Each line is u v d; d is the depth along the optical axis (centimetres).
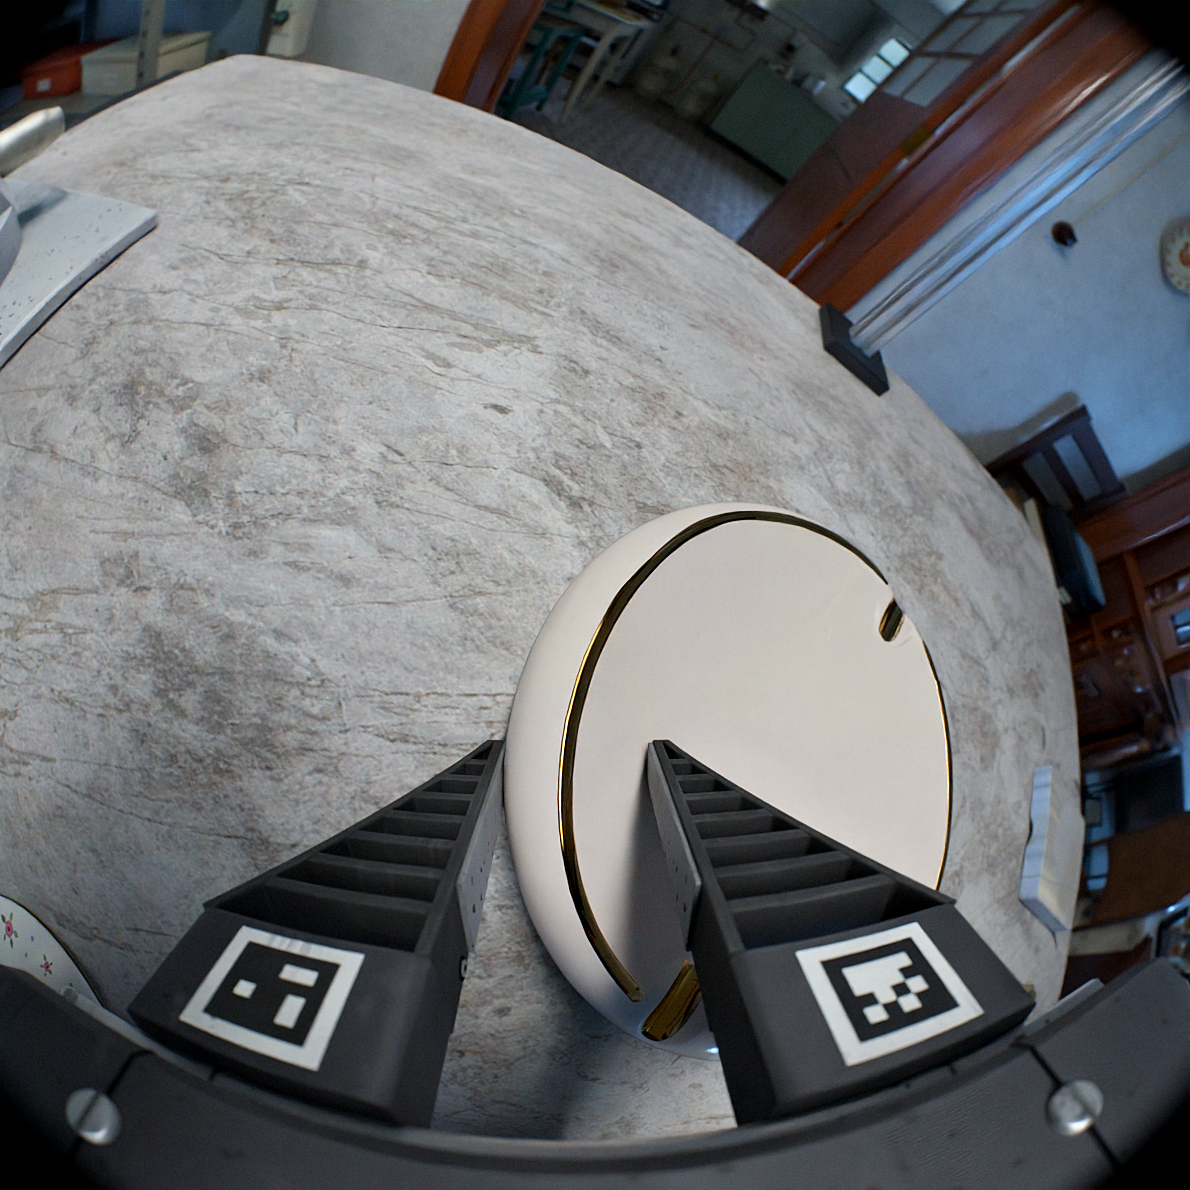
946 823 15.1
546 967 11.3
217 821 9.3
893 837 15.1
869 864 6.5
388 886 6.7
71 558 9.1
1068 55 29.4
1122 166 41.2
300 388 14.0
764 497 21.6
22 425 8.8
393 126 21.6
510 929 11.4
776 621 16.2
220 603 11.1
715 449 21.3
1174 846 68.4
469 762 10.8
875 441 29.4
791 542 16.3
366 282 16.5
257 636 11.3
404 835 8.3
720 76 298.9
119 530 10.1
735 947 5.2
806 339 30.5
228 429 12.5
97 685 8.7
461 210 20.5
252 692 10.8
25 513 8.5
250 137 16.7
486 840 8.7
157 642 9.9
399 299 16.9
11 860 5.7
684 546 13.7
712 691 14.5
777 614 16.3
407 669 12.8
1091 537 121.0
